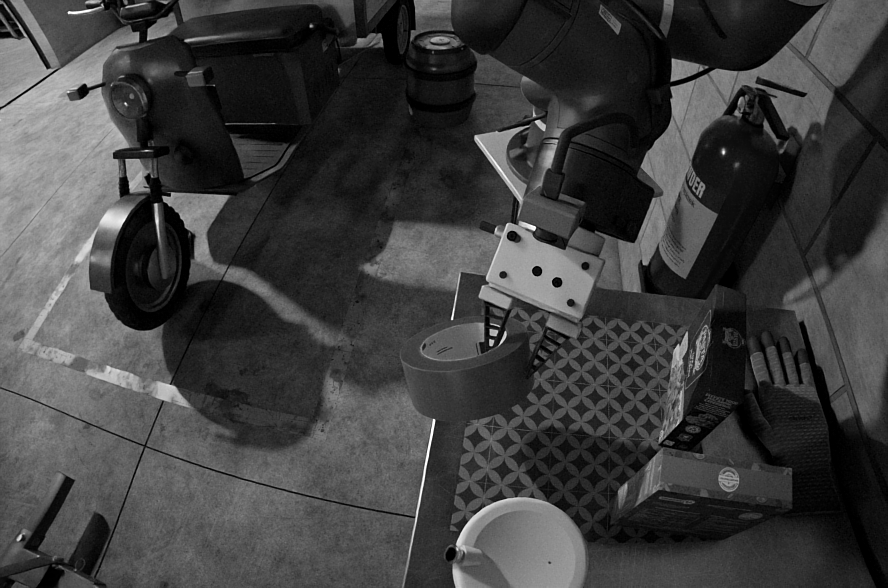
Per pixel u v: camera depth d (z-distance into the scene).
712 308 0.436
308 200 2.039
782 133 0.522
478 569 0.209
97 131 2.619
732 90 0.857
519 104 2.556
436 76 2.124
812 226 0.574
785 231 0.655
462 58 2.127
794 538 0.381
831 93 0.513
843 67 0.483
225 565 1.079
